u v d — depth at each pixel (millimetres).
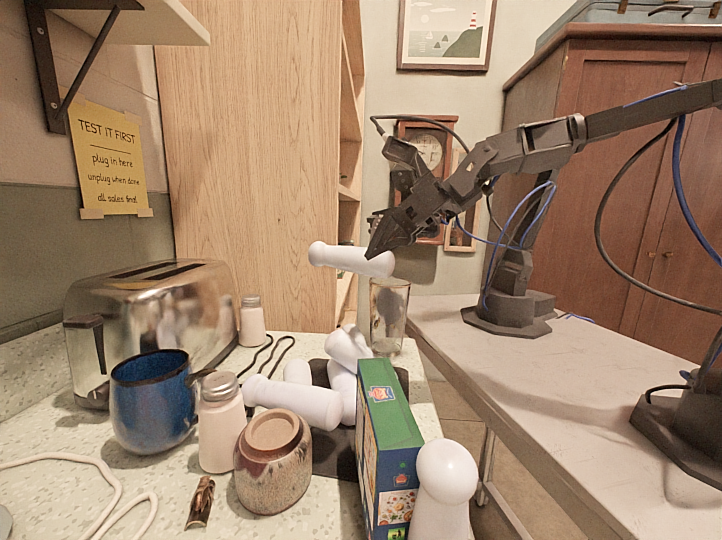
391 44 1665
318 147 687
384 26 1646
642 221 1294
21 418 409
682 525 274
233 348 627
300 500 310
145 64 642
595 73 1177
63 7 432
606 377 521
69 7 432
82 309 391
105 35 431
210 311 516
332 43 638
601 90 1189
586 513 310
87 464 342
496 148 376
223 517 290
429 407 463
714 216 1276
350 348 458
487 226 1865
